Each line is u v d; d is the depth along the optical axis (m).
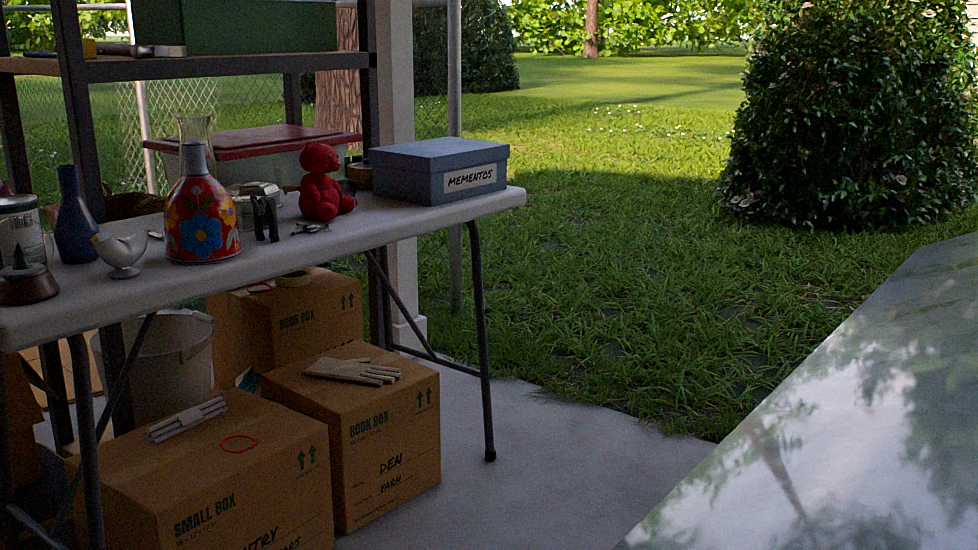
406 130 2.603
